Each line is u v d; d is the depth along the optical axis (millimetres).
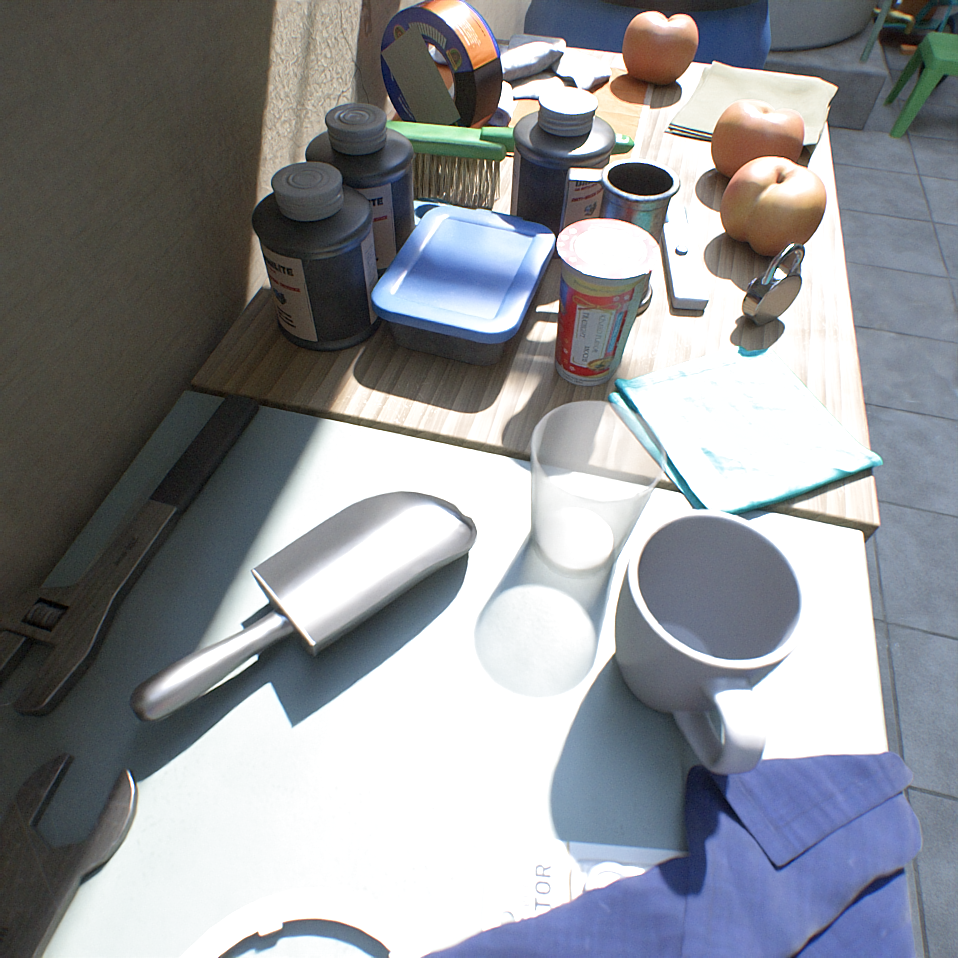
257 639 378
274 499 473
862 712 389
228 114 539
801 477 481
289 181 491
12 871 326
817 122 813
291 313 543
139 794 355
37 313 399
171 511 450
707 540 361
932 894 1029
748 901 313
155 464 490
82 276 426
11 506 410
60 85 381
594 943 295
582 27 1203
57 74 378
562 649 409
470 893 331
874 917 325
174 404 549
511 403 534
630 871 336
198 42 486
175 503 454
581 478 489
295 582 422
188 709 383
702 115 828
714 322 599
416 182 719
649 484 495
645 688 351
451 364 559
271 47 578
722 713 293
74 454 452
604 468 496
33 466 420
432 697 389
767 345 581
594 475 492
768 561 344
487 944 301
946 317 1876
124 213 450
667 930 300
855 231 2128
